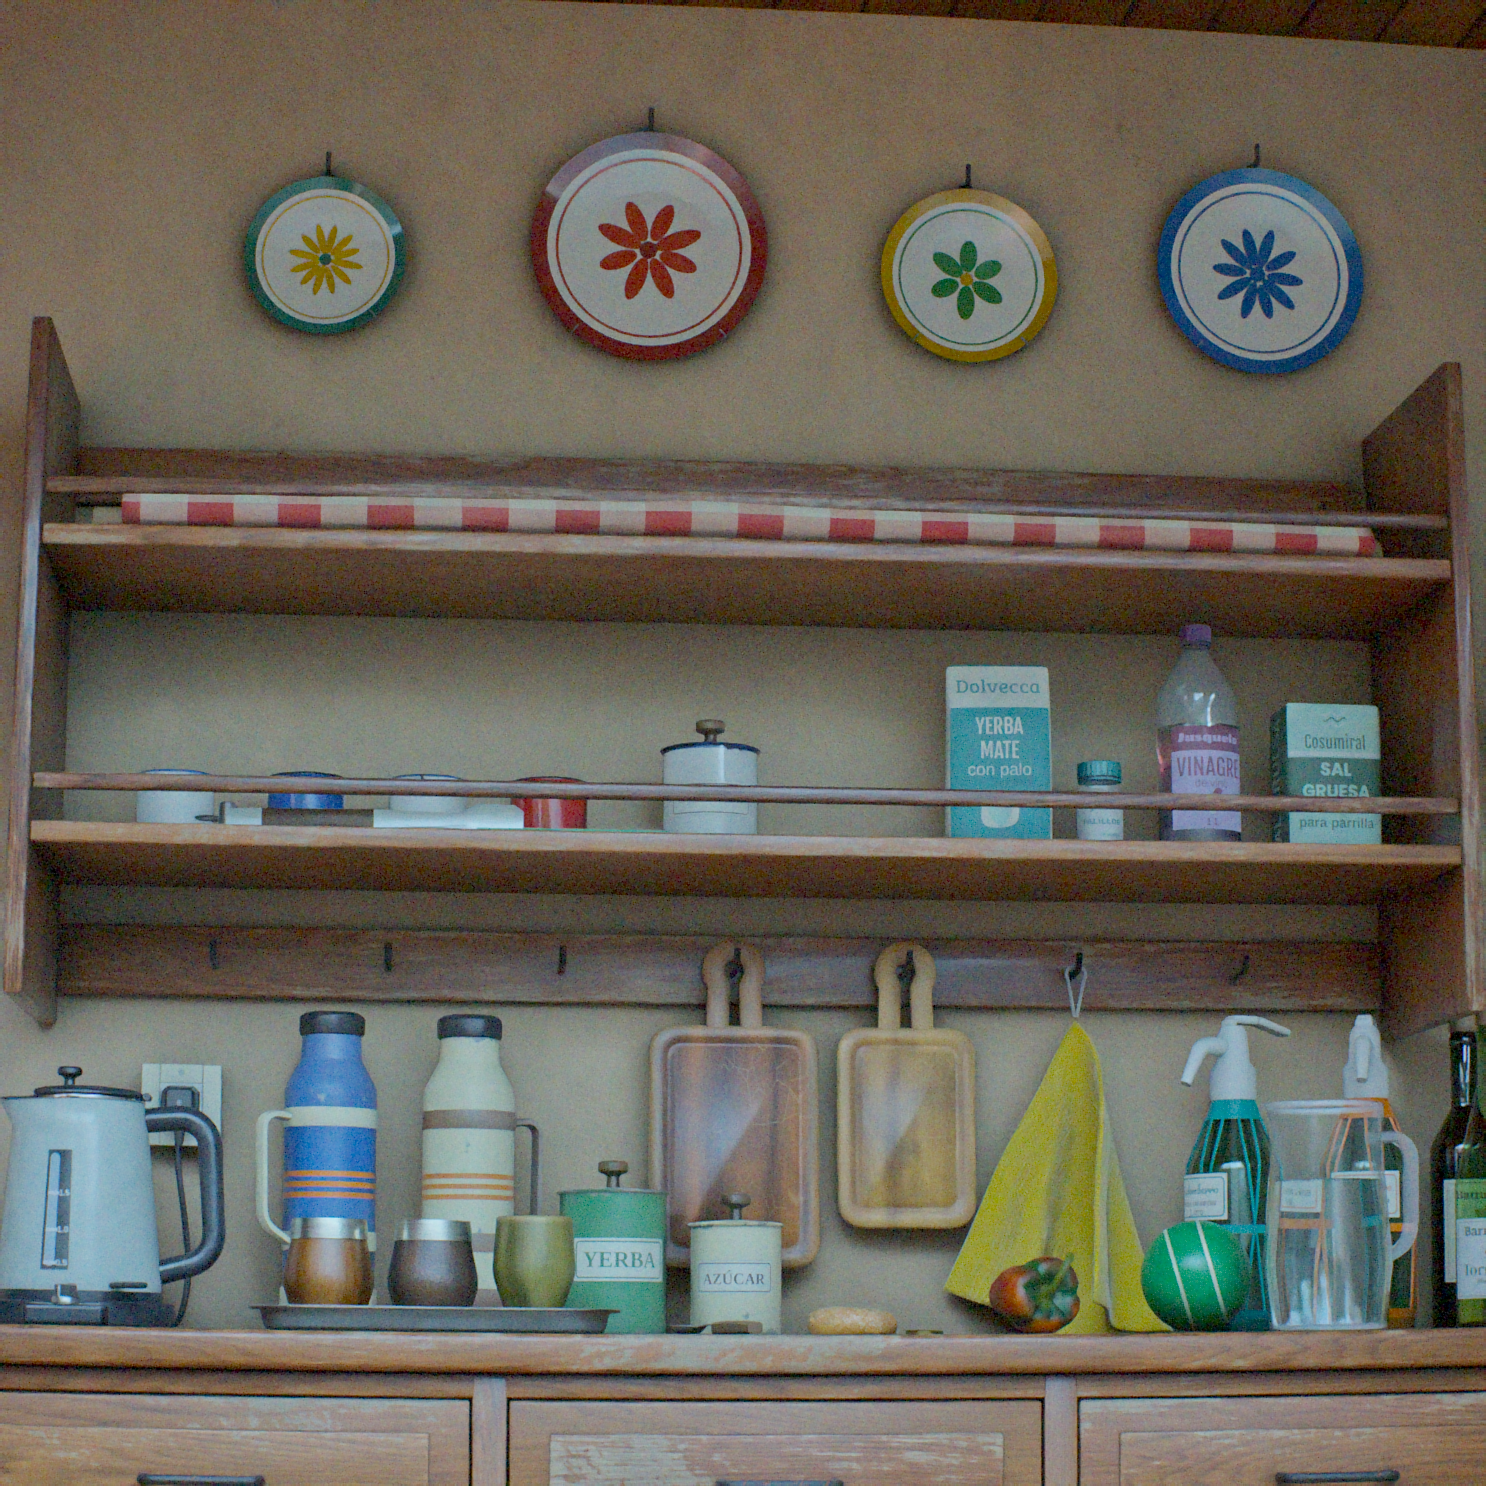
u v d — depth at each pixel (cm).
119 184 345.1
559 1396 284.8
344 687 338.2
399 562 315.9
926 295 351.0
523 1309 288.4
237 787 305.8
